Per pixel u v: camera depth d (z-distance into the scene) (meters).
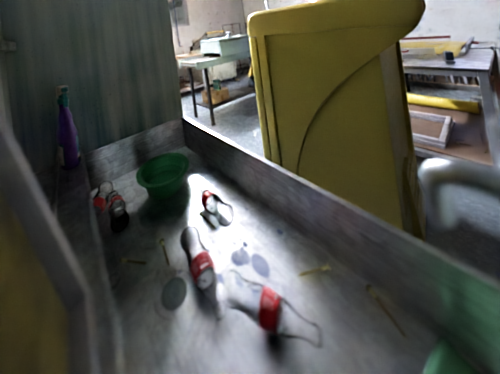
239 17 6.807
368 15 0.777
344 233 0.459
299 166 1.056
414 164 1.209
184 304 0.440
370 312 0.391
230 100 3.048
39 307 0.233
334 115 0.920
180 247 0.560
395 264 0.388
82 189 0.578
